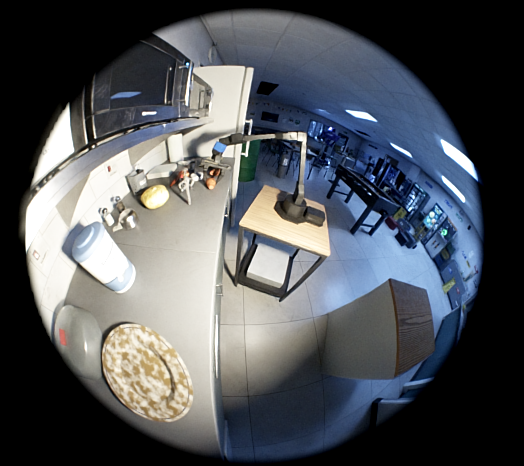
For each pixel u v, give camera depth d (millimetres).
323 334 979
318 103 3284
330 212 2435
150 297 259
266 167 3518
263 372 727
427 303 404
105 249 172
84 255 118
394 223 2500
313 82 1632
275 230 646
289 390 607
